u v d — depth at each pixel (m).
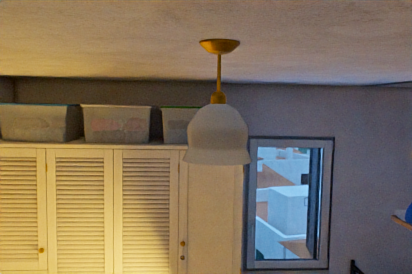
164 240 2.533
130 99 2.976
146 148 2.452
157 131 3.011
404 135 3.144
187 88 2.997
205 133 0.956
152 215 2.506
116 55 1.347
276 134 3.074
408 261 3.242
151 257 2.540
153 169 2.481
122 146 2.441
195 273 2.561
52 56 1.416
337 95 3.079
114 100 2.969
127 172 2.477
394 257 3.230
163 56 1.350
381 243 3.212
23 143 2.435
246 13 0.685
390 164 3.157
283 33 0.870
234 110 0.996
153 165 2.477
